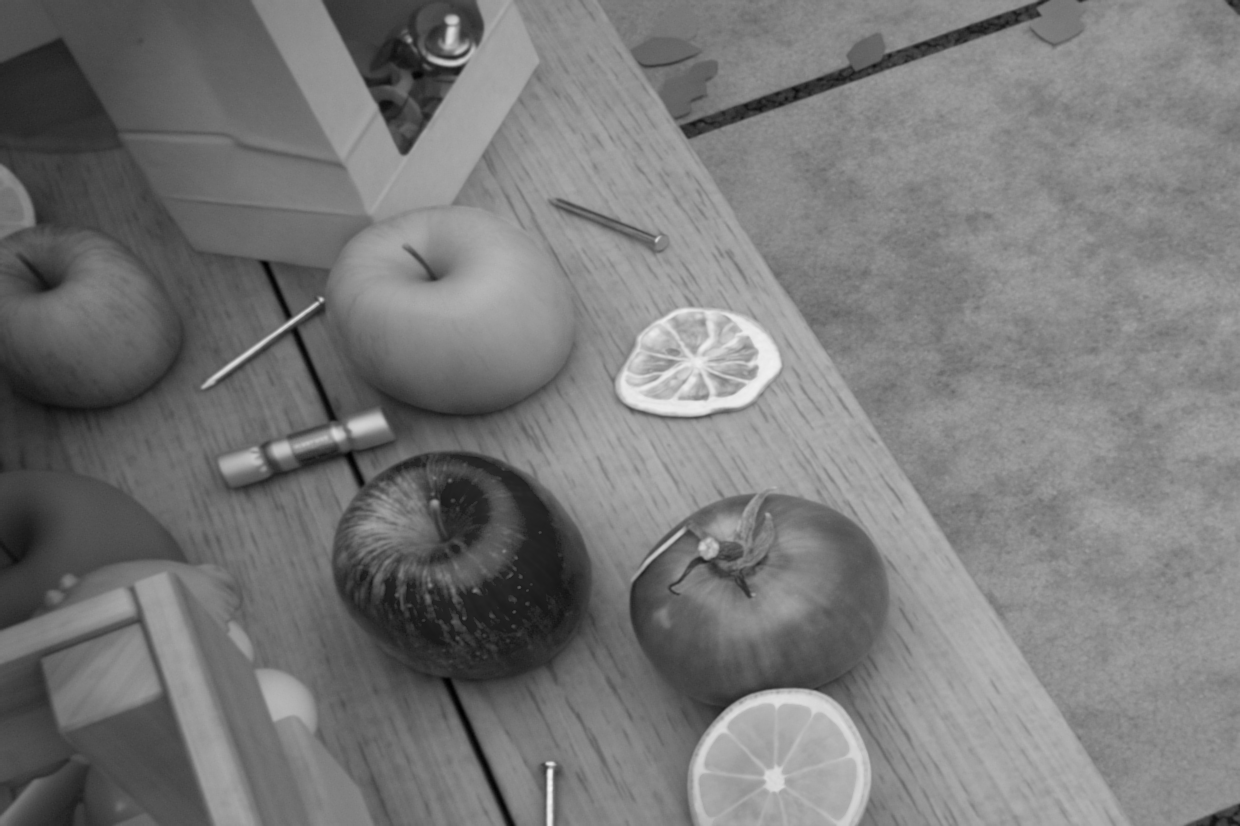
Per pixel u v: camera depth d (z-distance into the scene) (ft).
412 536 2.153
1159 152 6.161
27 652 1.535
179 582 1.562
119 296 2.436
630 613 2.133
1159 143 6.183
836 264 6.050
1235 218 5.976
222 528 2.410
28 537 2.204
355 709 2.243
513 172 2.698
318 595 2.338
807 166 6.296
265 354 2.562
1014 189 6.142
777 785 2.053
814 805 2.029
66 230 2.464
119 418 2.528
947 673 2.185
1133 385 5.666
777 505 2.132
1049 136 6.252
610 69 2.792
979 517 5.470
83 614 1.546
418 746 2.207
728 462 2.381
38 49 2.949
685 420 2.424
